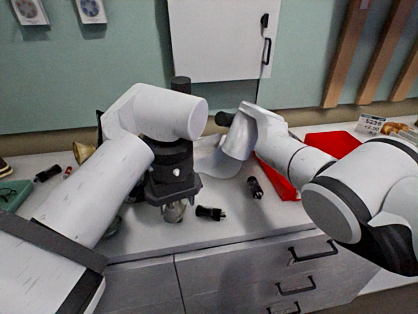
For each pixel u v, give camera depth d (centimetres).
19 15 51.6
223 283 58.3
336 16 67.2
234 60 61.8
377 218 20.2
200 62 60.5
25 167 71.3
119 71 65.4
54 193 21.4
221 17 55.1
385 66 77.7
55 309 15.2
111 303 53.7
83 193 21.4
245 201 57.8
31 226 17.7
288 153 33.7
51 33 57.1
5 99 64.2
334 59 74.4
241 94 76.8
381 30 72.3
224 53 60.3
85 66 63.0
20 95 64.3
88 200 21.4
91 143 79.7
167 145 33.7
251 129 44.1
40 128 71.0
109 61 63.3
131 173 25.2
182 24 54.4
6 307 14.1
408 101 95.0
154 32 61.1
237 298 66.2
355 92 84.7
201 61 60.4
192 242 48.1
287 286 67.8
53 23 56.0
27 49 58.2
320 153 31.2
